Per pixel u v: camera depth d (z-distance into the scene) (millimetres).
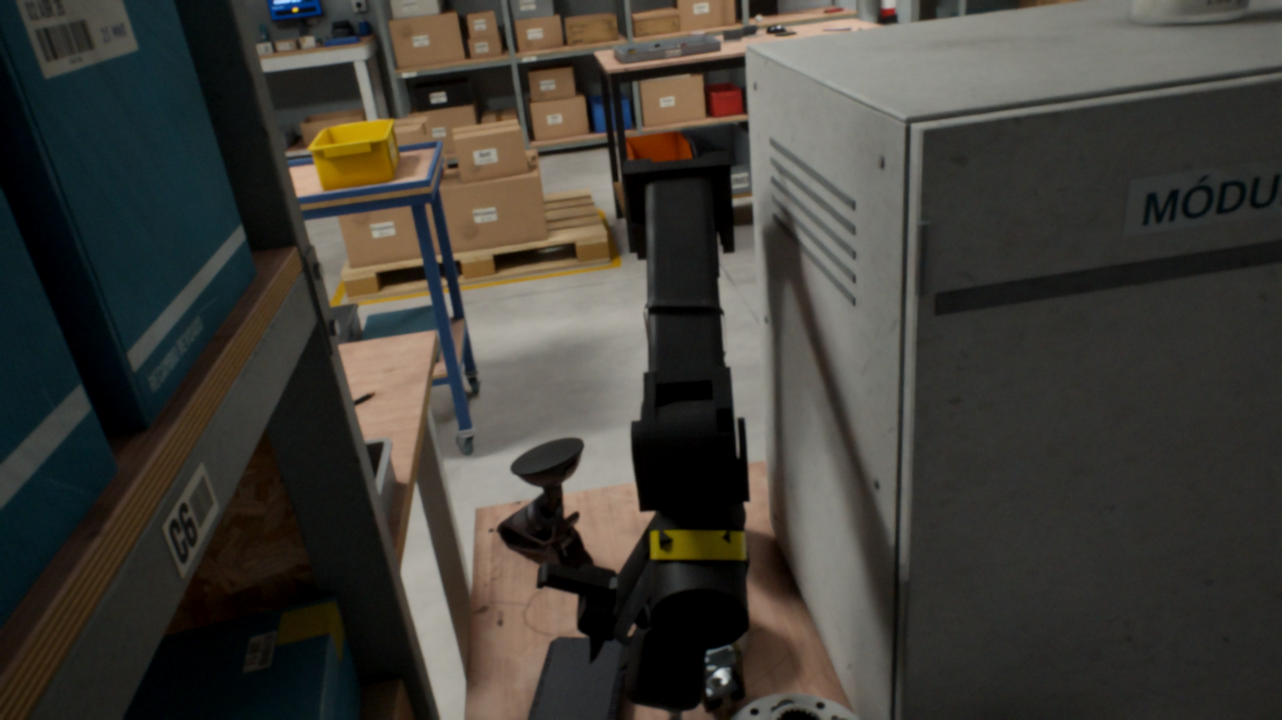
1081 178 452
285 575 734
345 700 660
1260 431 536
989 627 574
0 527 268
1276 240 482
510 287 3911
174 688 618
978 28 685
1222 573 581
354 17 6022
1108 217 463
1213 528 564
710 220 658
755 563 907
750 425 2654
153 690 618
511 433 2763
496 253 3970
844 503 655
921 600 557
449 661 1914
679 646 563
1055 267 471
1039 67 522
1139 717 630
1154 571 573
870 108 490
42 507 290
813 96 584
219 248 481
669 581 543
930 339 480
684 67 3820
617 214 4633
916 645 572
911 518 529
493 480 2534
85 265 340
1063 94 452
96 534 305
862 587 642
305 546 690
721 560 551
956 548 543
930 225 446
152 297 391
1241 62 475
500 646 840
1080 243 467
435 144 2686
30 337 297
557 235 4046
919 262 454
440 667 1901
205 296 451
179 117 454
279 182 575
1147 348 500
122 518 320
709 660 717
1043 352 492
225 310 475
